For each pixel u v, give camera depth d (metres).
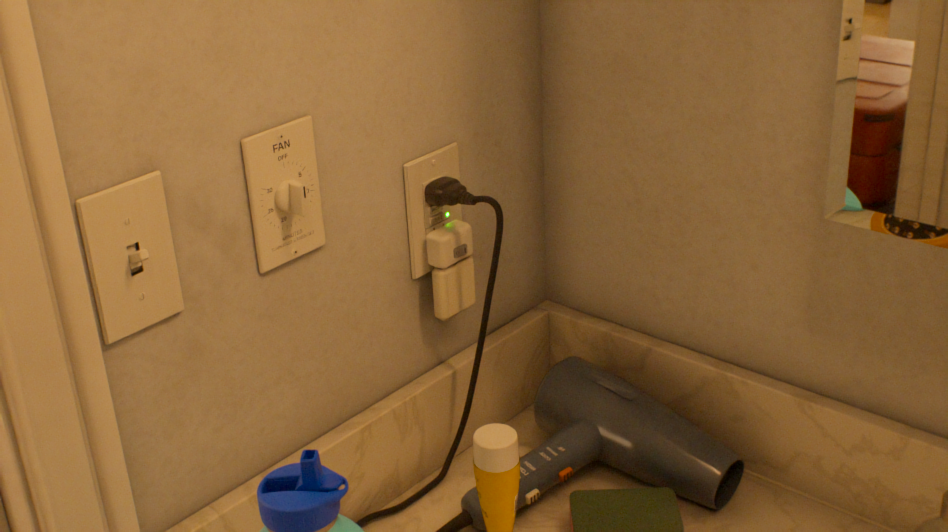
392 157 1.031
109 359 0.864
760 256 1.059
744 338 1.104
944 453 0.978
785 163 1.007
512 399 1.230
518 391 1.234
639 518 1.028
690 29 1.024
